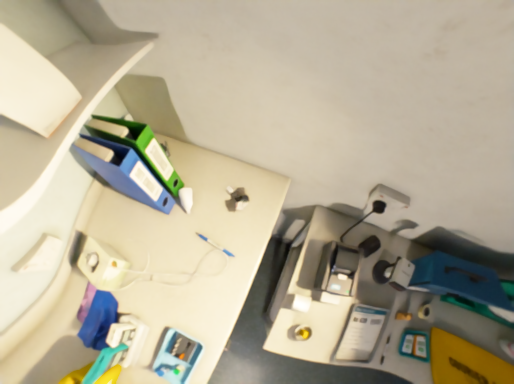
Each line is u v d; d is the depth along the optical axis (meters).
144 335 0.525
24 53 0.208
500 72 0.209
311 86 0.389
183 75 0.478
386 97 0.330
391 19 0.200
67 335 0.505
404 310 0.659
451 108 0.258
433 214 0.551
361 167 0.539
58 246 0.502
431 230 0.633
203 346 0.518
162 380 0.471
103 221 0.673
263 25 0.299
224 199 0.707
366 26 0.224
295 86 0.404
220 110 0.559
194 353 0.522
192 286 0.605
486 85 0.219
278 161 0.676
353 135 0.456
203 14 0.298
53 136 0.257
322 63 0.332
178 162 0.758
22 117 0.222
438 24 0.190
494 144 0.275
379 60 0.270
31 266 0.432
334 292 0.619
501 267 0.630
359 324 0.650
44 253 0.454
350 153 0.512
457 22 0.186
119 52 0.344
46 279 0.503
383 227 0.778
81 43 0.382
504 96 0.225
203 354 0.525
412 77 0.259
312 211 0.910
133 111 0.718
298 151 0.592
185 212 0.690
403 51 0.228
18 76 0.210
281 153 0.632
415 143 0.381
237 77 0.436
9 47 0.202
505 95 0.224
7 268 0.421
